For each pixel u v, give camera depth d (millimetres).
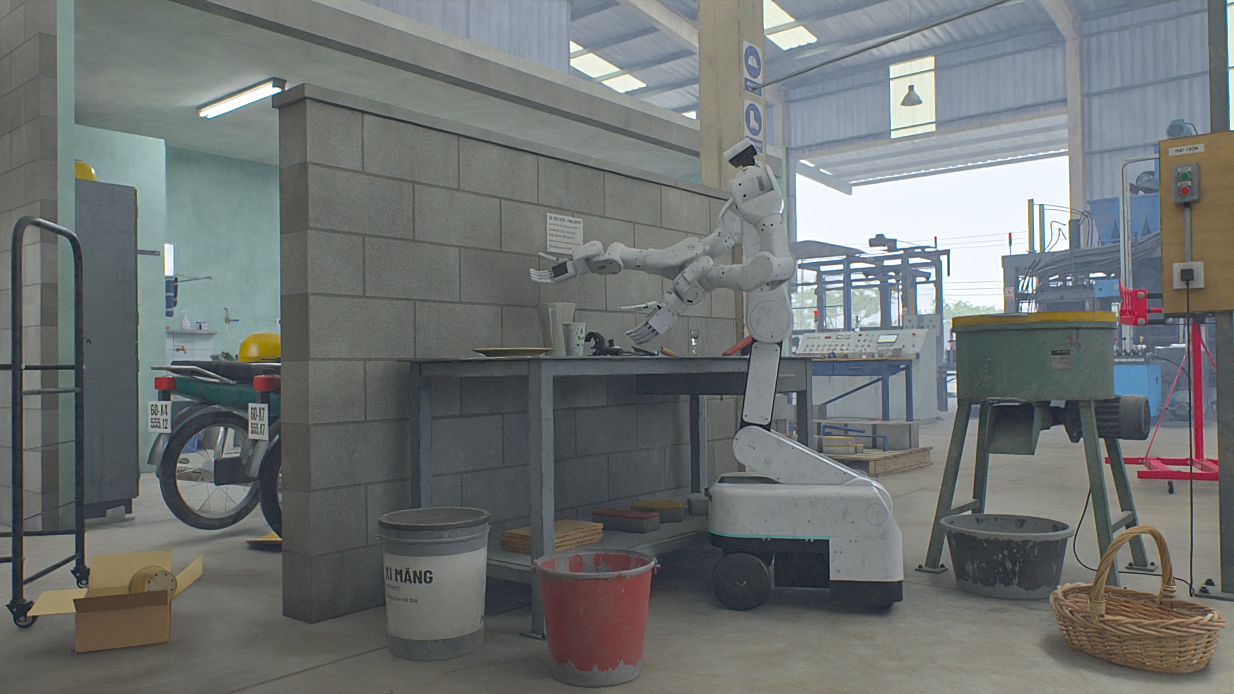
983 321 3220
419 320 3089
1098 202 12254
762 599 2821
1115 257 11808
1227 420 2930
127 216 4991
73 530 3223
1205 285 2955
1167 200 3024
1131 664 2264
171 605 2996
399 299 3027
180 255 9023
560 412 3617
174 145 8927
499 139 3371
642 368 2966
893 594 2739
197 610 2928
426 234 3119
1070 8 18500
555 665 2225
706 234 4440
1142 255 11567
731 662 2345
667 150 9405
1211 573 3249
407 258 3056
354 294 2893
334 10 5597
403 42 5994
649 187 4095
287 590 2837
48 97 4371
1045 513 4580
